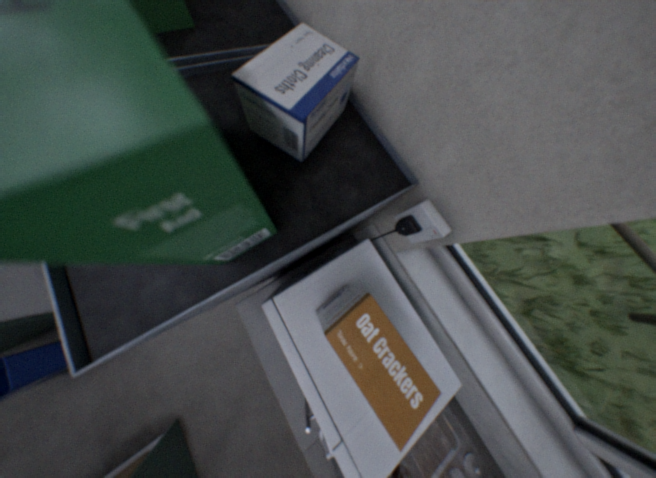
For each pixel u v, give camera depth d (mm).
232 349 1244
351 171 304
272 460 1112
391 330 245
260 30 369
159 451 925
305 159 294
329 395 316
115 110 52
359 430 309
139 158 53
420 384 231
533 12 139
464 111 208
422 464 529
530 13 141
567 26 130
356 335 235
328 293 368
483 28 166
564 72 140
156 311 197
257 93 208
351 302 271
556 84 146
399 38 231
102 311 189
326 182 288
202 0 364
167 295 204
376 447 306
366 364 227
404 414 218
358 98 344
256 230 182
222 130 282
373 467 297
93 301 190
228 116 291
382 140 333
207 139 61
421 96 242
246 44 349
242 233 164
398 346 241
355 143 324
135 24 63
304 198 272
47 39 55
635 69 117
